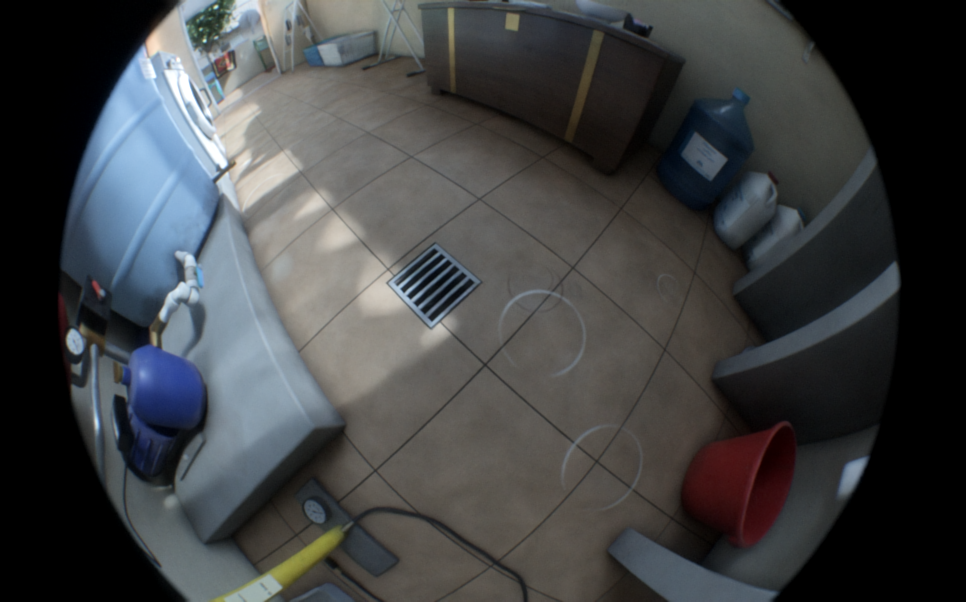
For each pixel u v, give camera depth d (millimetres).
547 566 299
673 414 425
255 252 567
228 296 381
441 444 409
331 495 346
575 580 275
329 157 735
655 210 668
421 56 1278
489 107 878
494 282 542
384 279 538
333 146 766
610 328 506
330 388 438
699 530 282
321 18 1276
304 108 986
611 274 561
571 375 465
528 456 402
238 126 1060
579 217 629
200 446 236
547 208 636
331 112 913
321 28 1433
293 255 562
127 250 160
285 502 320
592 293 539
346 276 539
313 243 577
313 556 187
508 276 549
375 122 829
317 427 312
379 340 483
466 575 291
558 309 521
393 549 309
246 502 230
